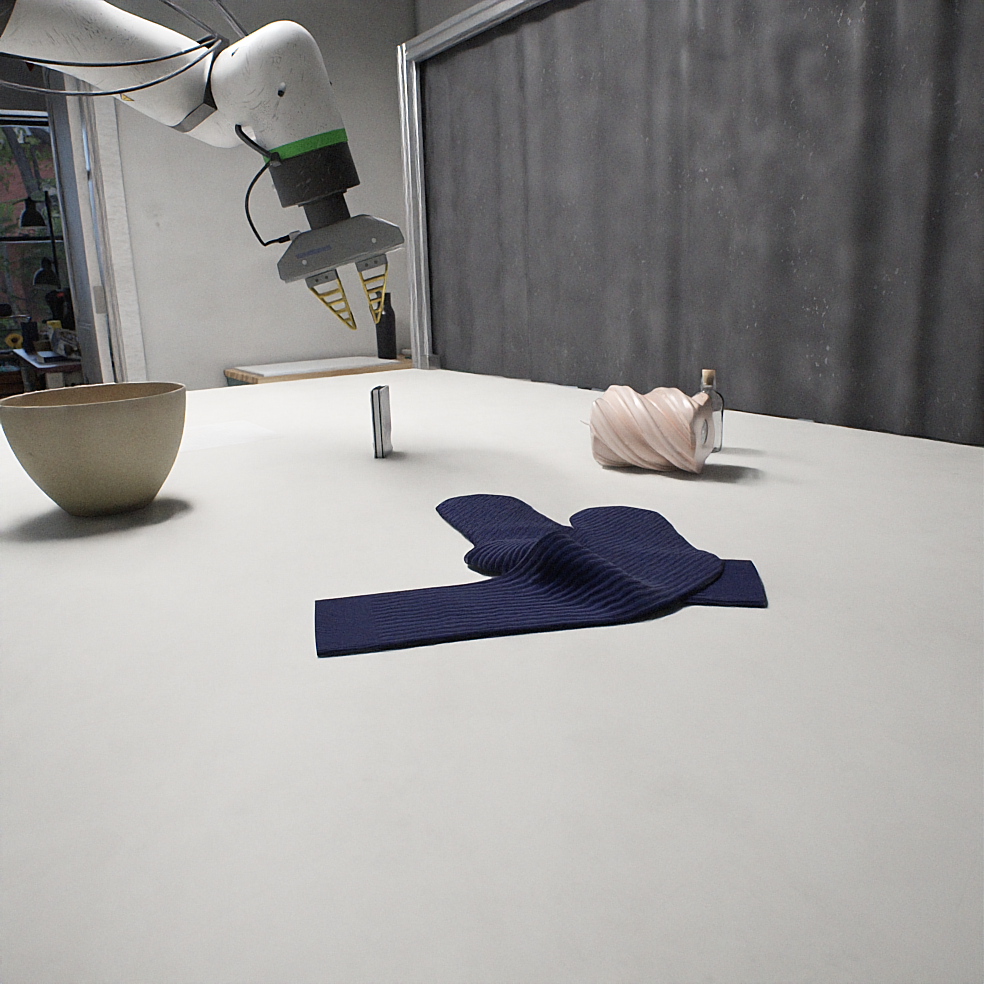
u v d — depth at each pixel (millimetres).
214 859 311
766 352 1237
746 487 834
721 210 1274
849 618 511
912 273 1027
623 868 300
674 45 1288
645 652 476
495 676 453
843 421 1147
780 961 254
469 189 1823
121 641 511
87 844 320
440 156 1910
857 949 257
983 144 931
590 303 1580
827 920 270
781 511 747
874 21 1012
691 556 613
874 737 378
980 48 914
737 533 688
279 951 265
